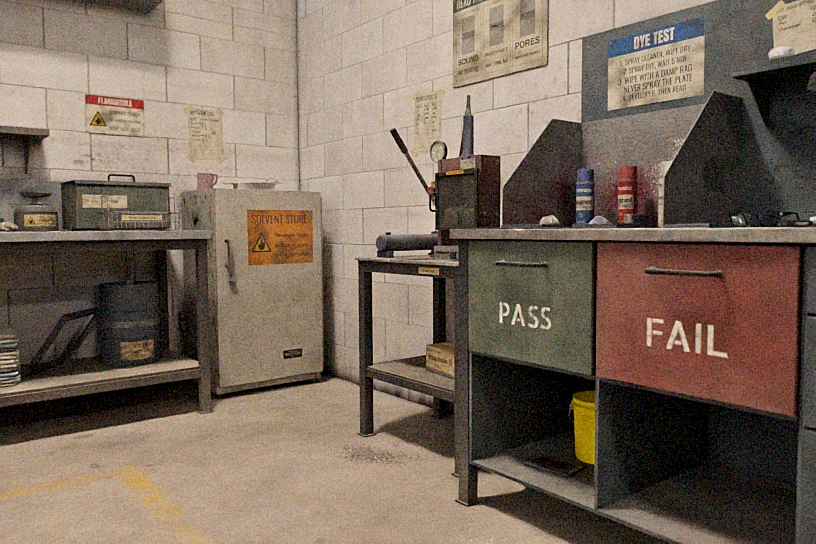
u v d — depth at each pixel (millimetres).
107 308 3237
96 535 1956
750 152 2026
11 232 2682
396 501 2186
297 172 4264
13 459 2611
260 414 3224
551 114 2651
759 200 2011
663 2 2256
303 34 4158
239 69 3989
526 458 2151
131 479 2394
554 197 2424
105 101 3526
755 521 1681
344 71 3813
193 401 3476
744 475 1992
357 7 3682
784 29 1934
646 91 2289
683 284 1521
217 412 3264
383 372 2760
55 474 2448
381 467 2498
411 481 2358
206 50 3859
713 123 1936
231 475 2427
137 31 3617
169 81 3736
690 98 2169
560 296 1801
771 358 1375
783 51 1836
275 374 3670
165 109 3729
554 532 1957
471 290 2075
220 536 1945
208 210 3478
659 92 2251
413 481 2358
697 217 1903
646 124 2294
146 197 3276
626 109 2356
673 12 2203
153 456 2636
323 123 4016
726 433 2063
